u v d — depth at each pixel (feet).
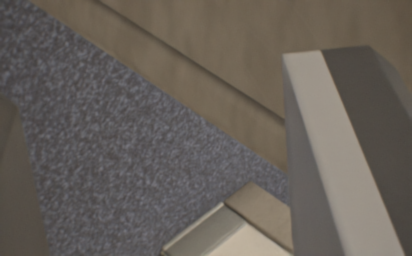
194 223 5.941
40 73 4.154
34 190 0.280
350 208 0.190
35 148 4.395
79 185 4.814
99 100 4.578
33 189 0.279
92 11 0.507
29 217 0.268
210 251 5.836
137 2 0.477
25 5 3.867
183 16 0.458
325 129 0.222
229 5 0.432
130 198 5.246
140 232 5.519
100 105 4.604
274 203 6.109
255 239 5.946
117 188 5.095
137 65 0.502
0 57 3.912
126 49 0.502
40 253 0.279
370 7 0.377
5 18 3.818
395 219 0.184
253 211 6.051
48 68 4.177
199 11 0.448
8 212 0.242
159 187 5.420
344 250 0.176
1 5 3.764
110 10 0.500
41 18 3.979
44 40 4.064
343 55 0.261
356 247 0.177
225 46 0.447
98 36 0.513
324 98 0.237
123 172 5.060
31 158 4.410
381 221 0.184
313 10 0.399
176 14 0.461
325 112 0.230
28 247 0.262
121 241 5.410
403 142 0.212
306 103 0.236
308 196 0.235
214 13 0.442
